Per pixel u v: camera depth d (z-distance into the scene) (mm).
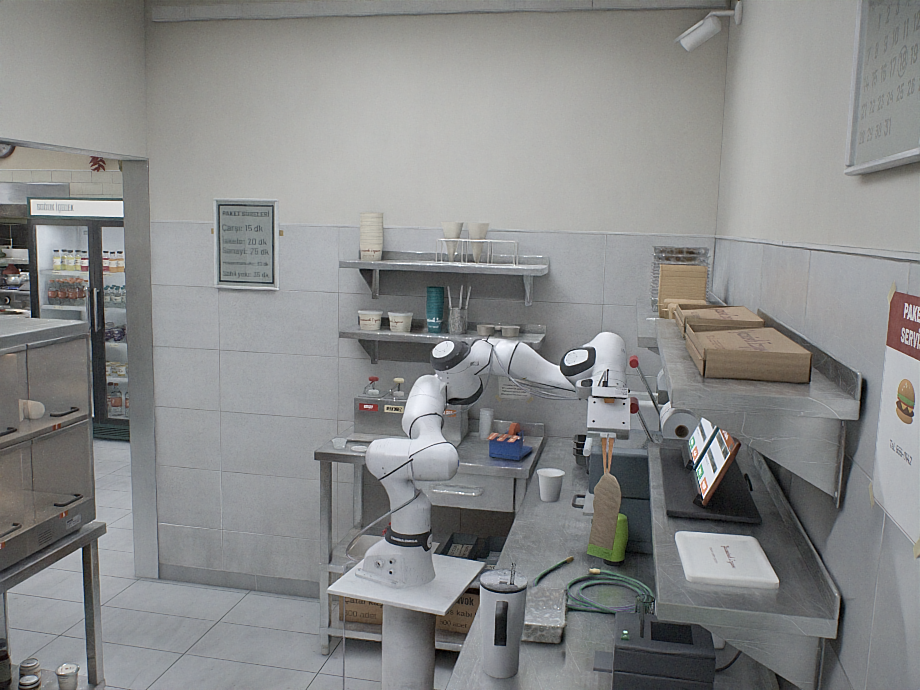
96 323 6595
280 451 4010
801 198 1724
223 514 4118
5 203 9655
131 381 4112
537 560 2346
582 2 3423
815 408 1185
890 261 1104
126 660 3450
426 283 3756
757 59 2486
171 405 4096
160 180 3951
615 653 1600
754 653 1327
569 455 3433
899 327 1048
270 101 3791
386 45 3651
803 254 1672
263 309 3931
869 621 1105
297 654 3544
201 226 3939
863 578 1144
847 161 1271
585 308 3628
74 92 3410
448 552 3572
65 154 7228
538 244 3632
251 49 3777
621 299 3592
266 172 3839
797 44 1852
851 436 1247
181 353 4048
